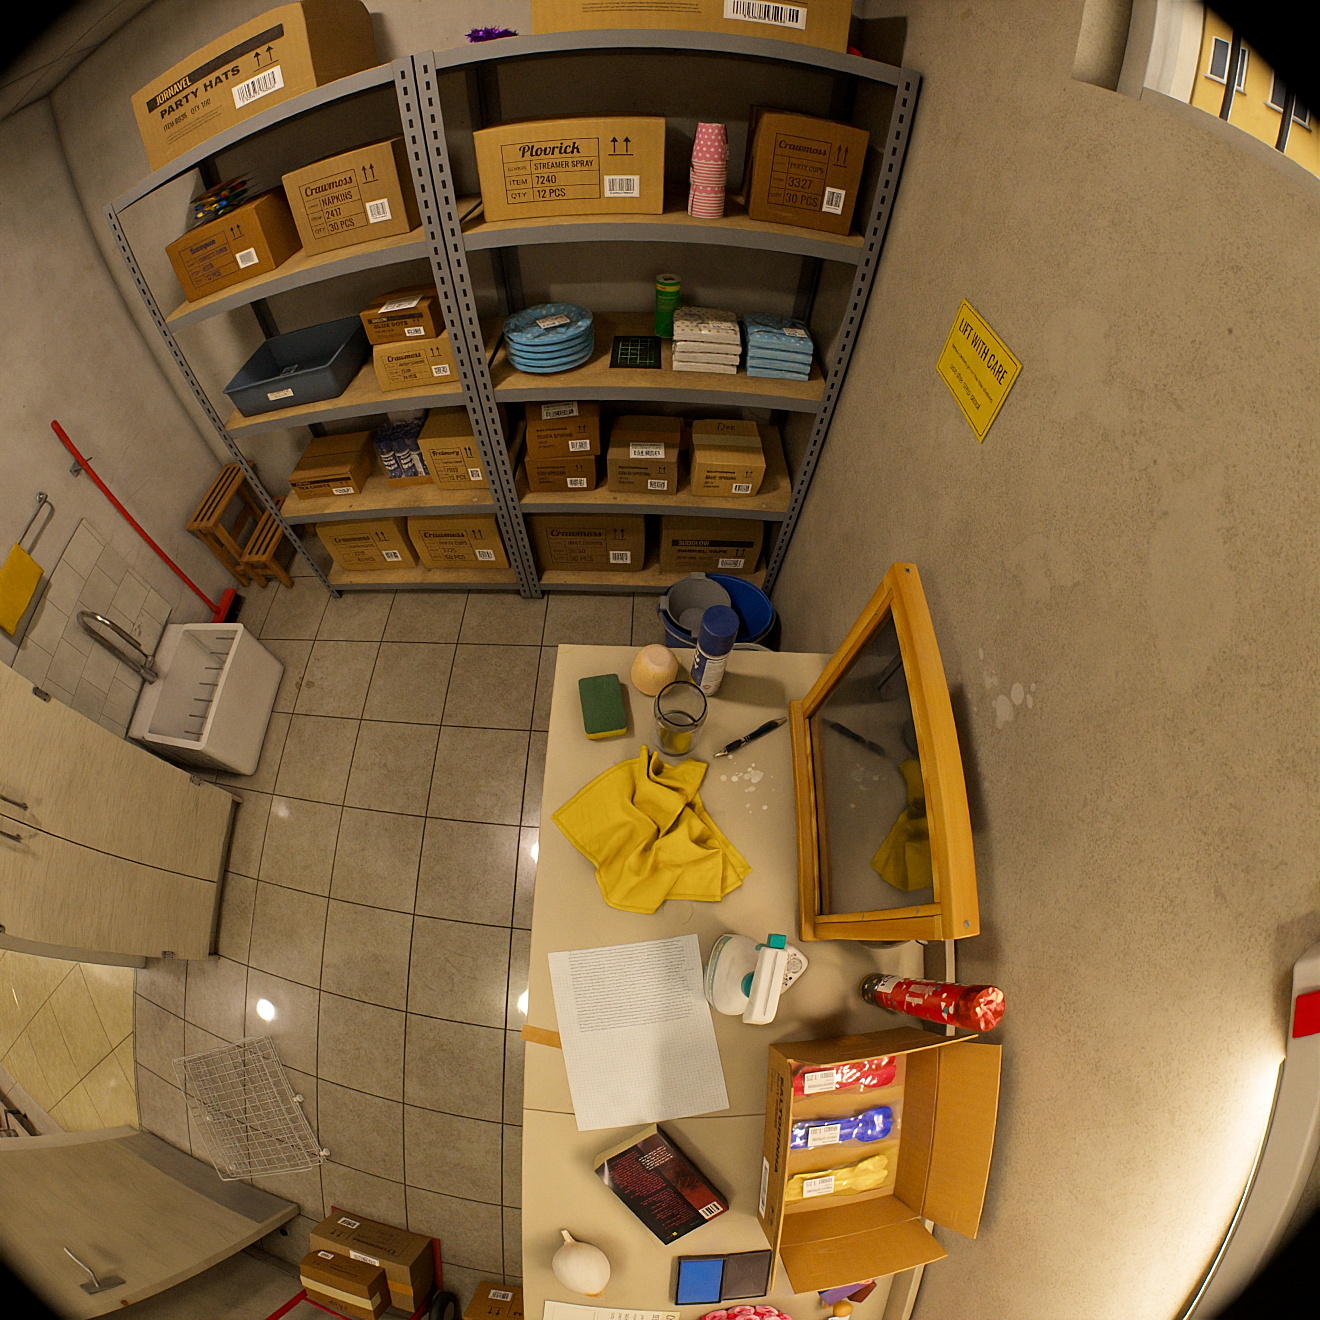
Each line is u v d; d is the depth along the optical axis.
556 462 1.479
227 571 2.001
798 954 0.654
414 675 1.883
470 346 1.072
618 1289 0.413
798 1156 0.528
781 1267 0.426
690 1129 0.561
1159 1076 0.203
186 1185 0.711
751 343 1.135
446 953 1.444
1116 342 0.317
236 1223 0.653
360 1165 1.059
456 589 2.059
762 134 0.664
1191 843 0.262
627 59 0.688
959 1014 0.399
